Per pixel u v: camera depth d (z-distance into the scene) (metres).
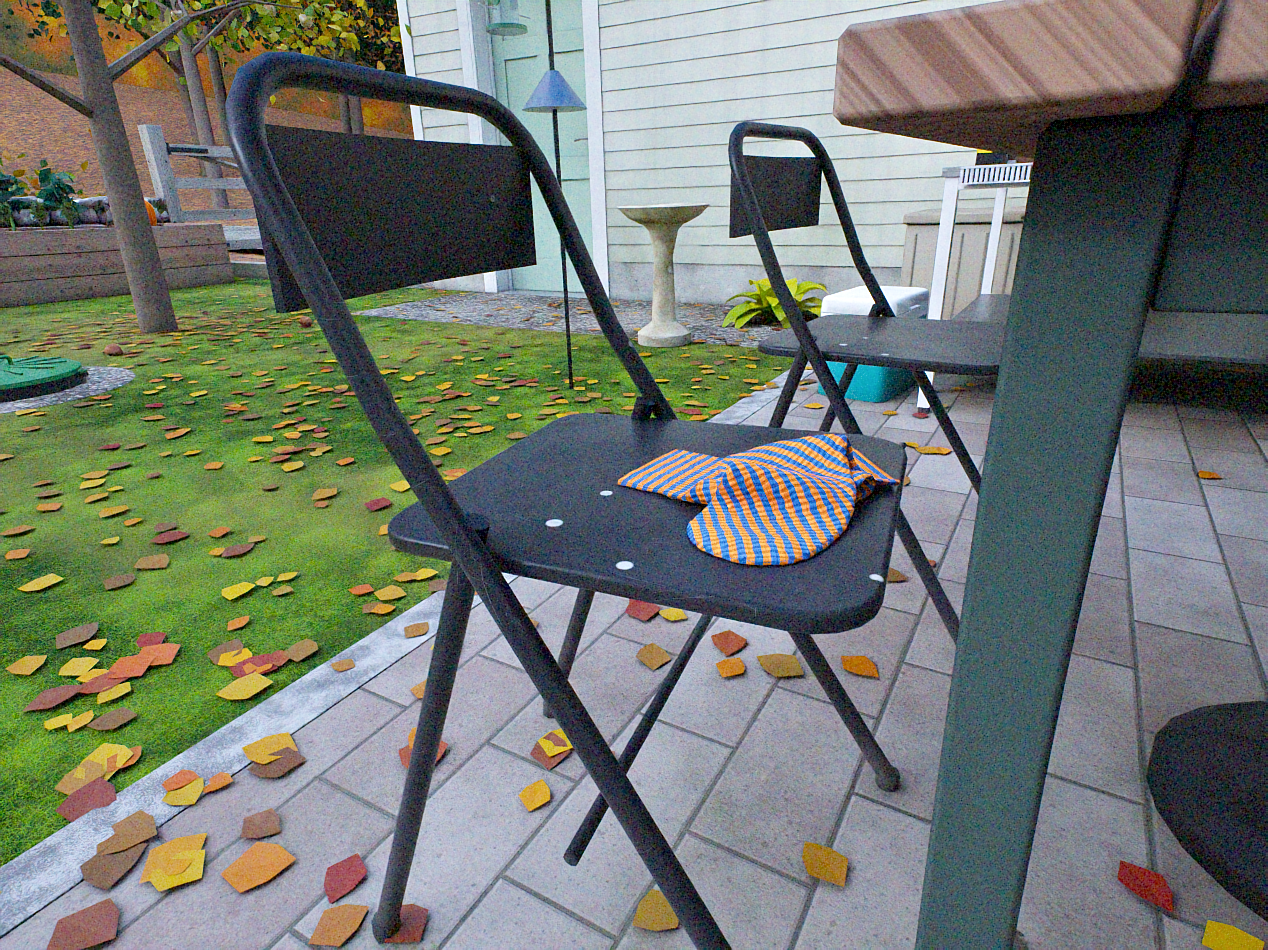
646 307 4.702
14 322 4.703
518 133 0.765
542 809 0.891
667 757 0.965
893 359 1.077
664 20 4.347
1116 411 0.257
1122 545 1.485
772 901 0.771
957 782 0.332
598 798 0.636
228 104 0.470
